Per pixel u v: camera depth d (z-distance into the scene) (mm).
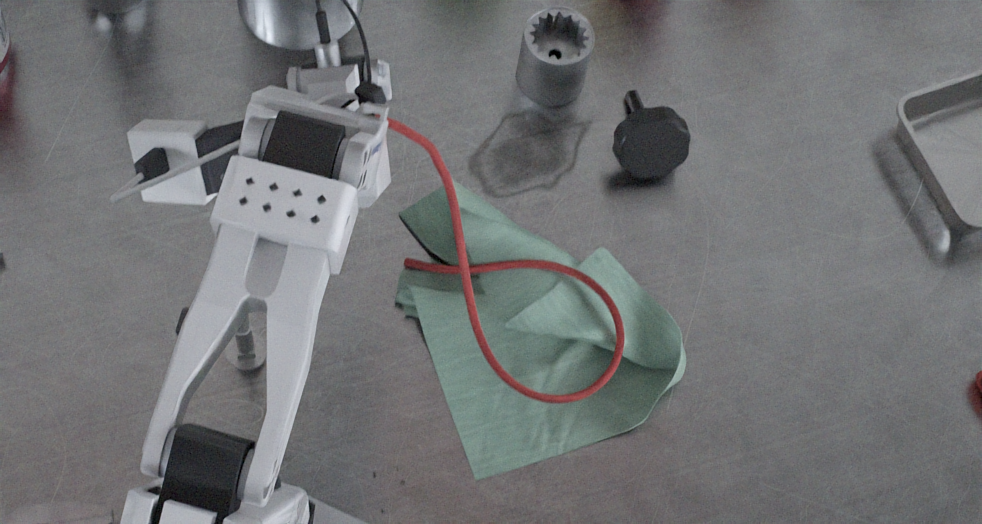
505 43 985
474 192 932
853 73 997
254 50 968
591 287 878
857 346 904
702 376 888
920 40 1015
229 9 982
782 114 977
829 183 956
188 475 559
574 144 954
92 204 909
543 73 934
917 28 1019
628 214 934
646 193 941
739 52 997
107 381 858
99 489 828
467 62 976
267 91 647
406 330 887
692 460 863
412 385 871
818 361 898
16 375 855
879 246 937
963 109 989
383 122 639
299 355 576
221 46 968
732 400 882
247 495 562
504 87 969
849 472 866
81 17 971
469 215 892
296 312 581
